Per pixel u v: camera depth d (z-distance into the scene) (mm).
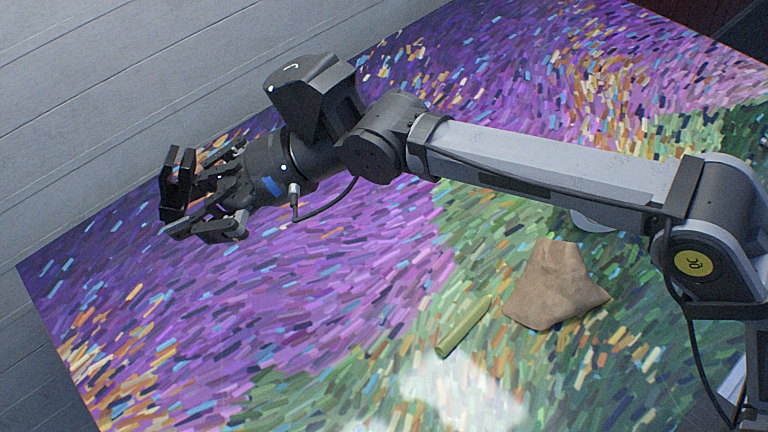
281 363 817
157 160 1206
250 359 825
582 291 801
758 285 380
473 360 797
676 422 714
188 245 965
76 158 1077
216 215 621
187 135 1222
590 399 746
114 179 1161
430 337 824
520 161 455
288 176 580
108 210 1031
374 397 775
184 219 625
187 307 888
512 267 886
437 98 1146
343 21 1326
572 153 448
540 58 1202
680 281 411
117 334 866
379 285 886
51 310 903
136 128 1129
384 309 859
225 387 800
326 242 946
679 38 1214
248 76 1241
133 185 1199
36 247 1121
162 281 923
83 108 1033
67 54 958
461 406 757
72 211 1135
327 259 924
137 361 835
